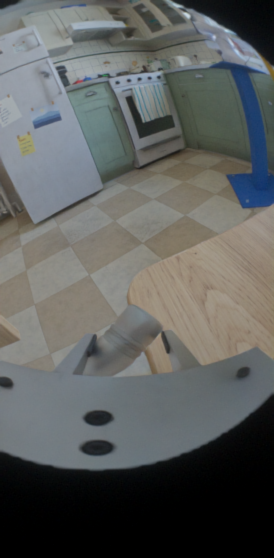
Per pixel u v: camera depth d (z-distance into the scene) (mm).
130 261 954
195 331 183
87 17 1063
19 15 895
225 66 590
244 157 1313
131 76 1341
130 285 275
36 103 1160
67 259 1126
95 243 1157
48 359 653
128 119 1508
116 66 1770
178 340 119
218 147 1554
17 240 1516
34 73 1040
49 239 1361
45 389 51
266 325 136
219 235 280
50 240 1346
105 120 1493
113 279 900
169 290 243
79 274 999
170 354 110
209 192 1165
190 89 1330
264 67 537
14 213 1924
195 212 1063
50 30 1073
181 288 237
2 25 928
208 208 1047
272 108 671
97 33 1274
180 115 1685
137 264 923
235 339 149
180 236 962
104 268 976
